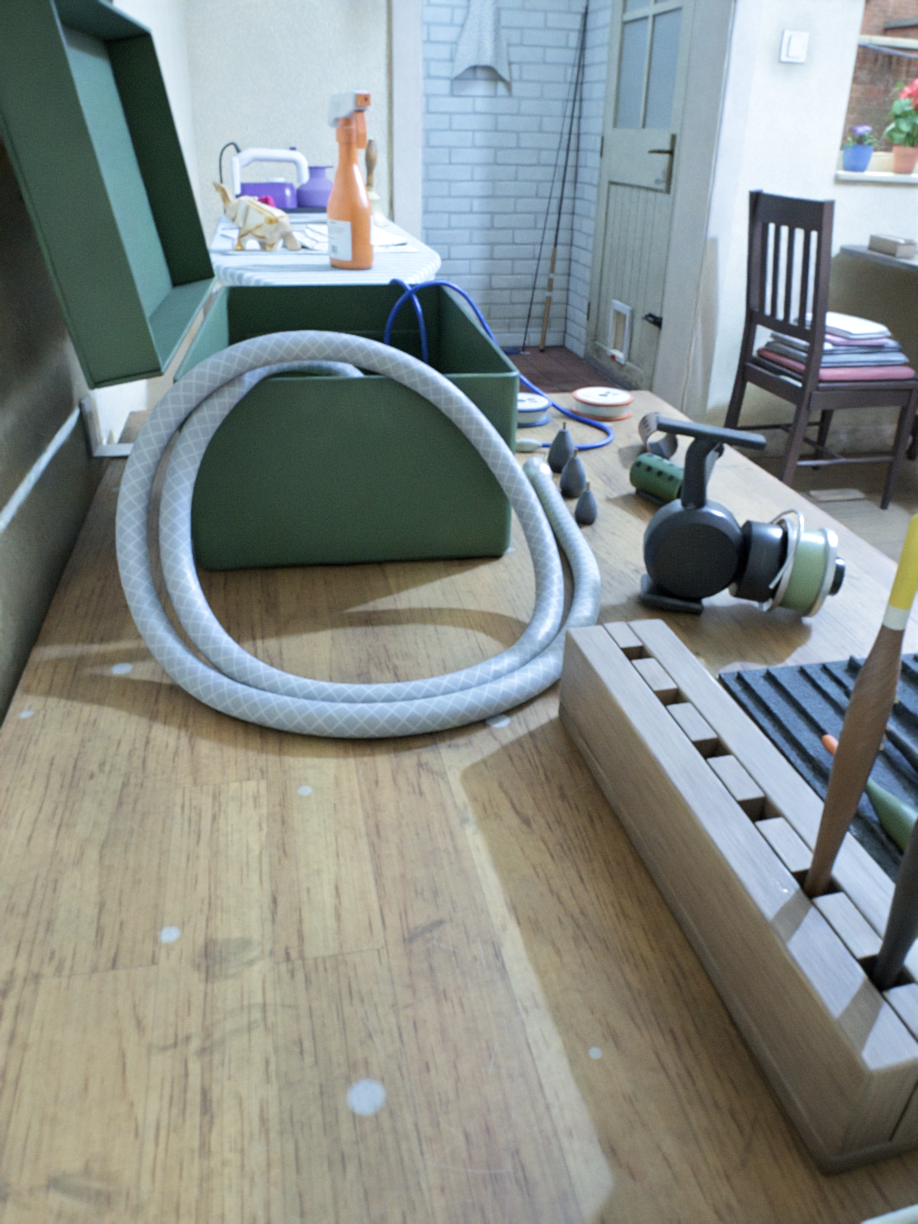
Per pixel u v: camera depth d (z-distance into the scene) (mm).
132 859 353
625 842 368
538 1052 282
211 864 352
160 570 580
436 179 4327
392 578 576
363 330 862
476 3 3944
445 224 4435
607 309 4223
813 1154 250
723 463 785
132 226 689
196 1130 257
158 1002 295
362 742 424
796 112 2736
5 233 558
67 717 436
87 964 308
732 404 2946
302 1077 273
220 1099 266
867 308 3103
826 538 512
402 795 391
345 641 505
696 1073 276
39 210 462
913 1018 237
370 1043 284
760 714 444
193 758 410
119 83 733
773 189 2840
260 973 307
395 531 581
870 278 3051
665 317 3204
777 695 460
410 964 312
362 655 493
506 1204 240
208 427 490
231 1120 260
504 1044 285
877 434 3341
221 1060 277
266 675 440
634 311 3915
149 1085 269
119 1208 236
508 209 4459
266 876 347
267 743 422
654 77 3520
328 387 530
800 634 522
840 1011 239
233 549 571
